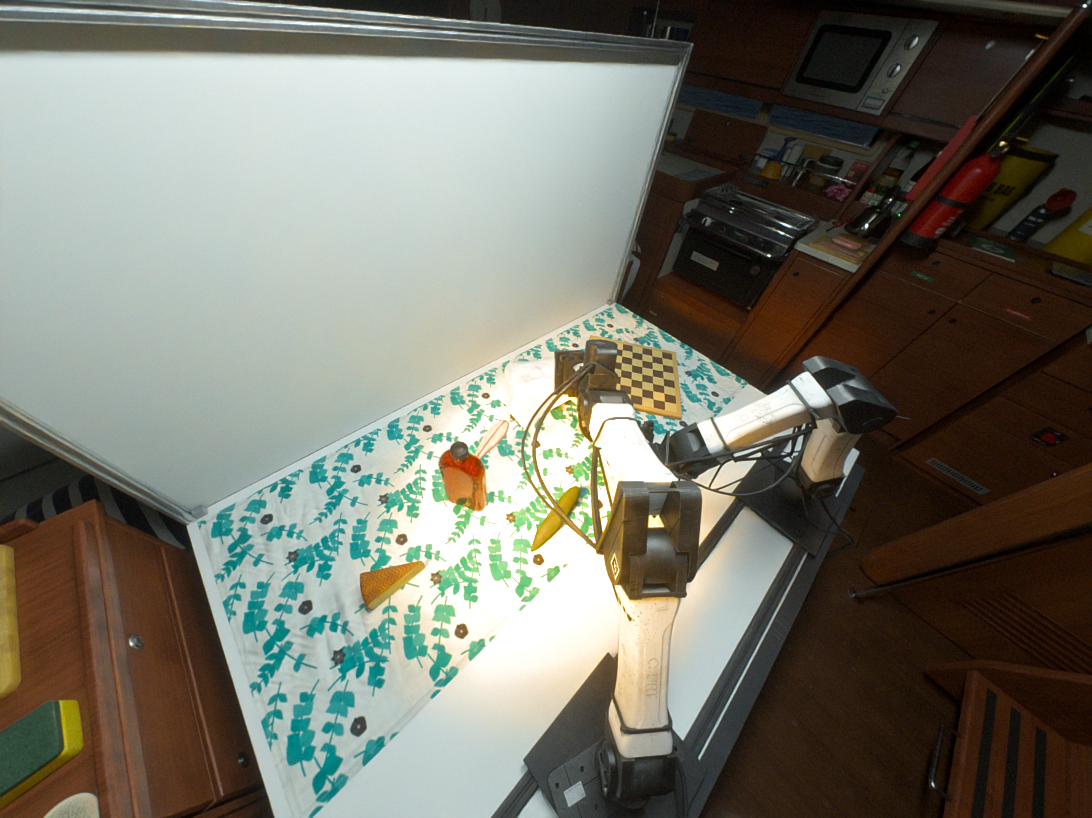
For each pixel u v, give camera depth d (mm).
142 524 823
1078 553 943
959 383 1594
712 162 2120
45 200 356
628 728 387
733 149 2168
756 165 2097
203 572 630
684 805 458
